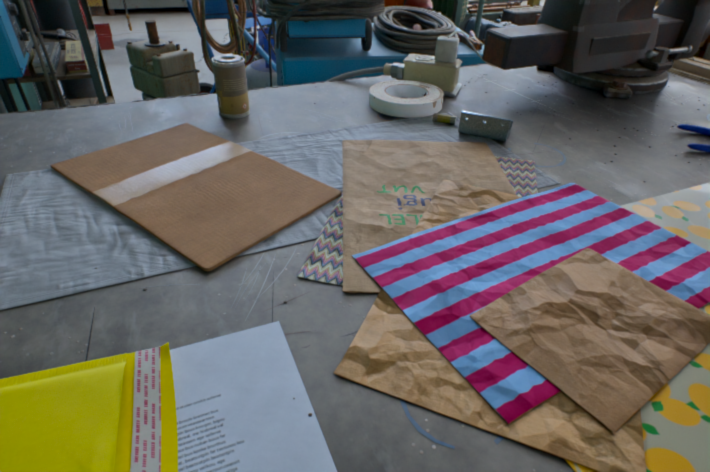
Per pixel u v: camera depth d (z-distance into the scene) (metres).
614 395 0.378
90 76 2.282
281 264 0.501
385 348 0.412
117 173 0.633
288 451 0.335
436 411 0.364
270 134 0.764
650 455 0.343
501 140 0.766
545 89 0.988
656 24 0.966
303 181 0.635
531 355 0.407
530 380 0.387
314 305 0.453
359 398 0.372
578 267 0.505
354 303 0.457
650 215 0.602
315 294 0.466
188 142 0.720
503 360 0.403
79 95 3.124
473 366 0.397
